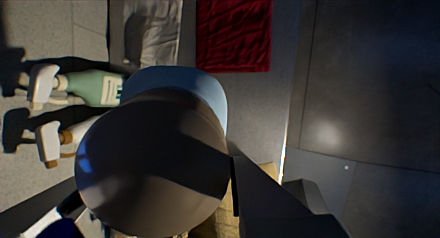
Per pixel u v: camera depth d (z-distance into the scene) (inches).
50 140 16.02
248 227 2.06
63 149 21.19
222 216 20.00
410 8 42.67
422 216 45.82
